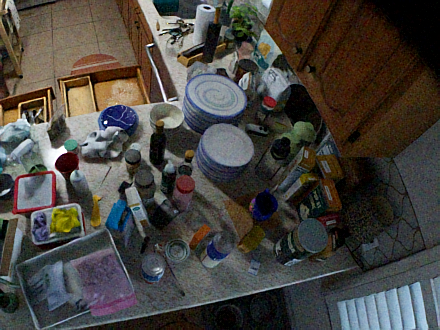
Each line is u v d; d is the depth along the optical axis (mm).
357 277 1237
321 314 1658
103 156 1319
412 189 815
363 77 596
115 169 1312
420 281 827
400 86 490
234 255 1238
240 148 1181
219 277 1221
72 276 1088
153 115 1272
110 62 2549
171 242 1232
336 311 1445
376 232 952
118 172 1309
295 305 1978
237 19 1487
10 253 937
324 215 1121
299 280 1220
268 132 1313
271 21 886
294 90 1321
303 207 1217
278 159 1092
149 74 2014
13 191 1261
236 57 1341
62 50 2608
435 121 589
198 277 1221
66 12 2775
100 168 1313
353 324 1288
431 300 772
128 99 1571
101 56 2570
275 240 1252
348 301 1310
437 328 707
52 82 2507
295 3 701
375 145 771
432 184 706
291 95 1345
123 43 2619
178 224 1263
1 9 1674
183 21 1527
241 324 2022
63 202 1282
